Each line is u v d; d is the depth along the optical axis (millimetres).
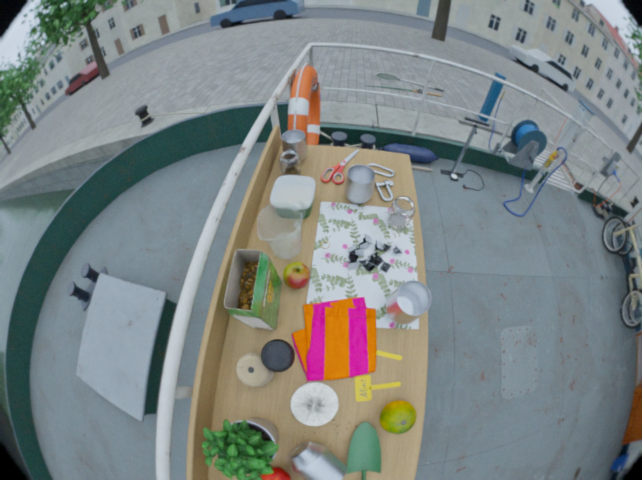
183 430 962
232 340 518
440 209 1764
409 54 1274
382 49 1282
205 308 1378
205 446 259
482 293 1410
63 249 1487
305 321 540
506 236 1641
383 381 472
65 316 1221
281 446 392
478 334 1271
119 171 1740
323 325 533
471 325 1305
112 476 577
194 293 450
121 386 897
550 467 569
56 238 1366
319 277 598
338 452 386
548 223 1721
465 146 1667
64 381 910
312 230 671
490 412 994
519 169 1938
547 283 1411
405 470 350
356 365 482
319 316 544
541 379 1035
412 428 408
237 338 521
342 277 598
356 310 551
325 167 798
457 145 1887
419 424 412
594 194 1778
